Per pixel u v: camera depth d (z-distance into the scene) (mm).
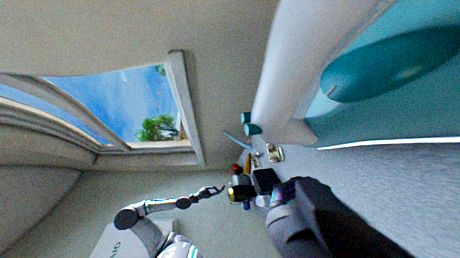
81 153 864
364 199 127
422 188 101
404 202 108
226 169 1179
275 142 120
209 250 733
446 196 96
